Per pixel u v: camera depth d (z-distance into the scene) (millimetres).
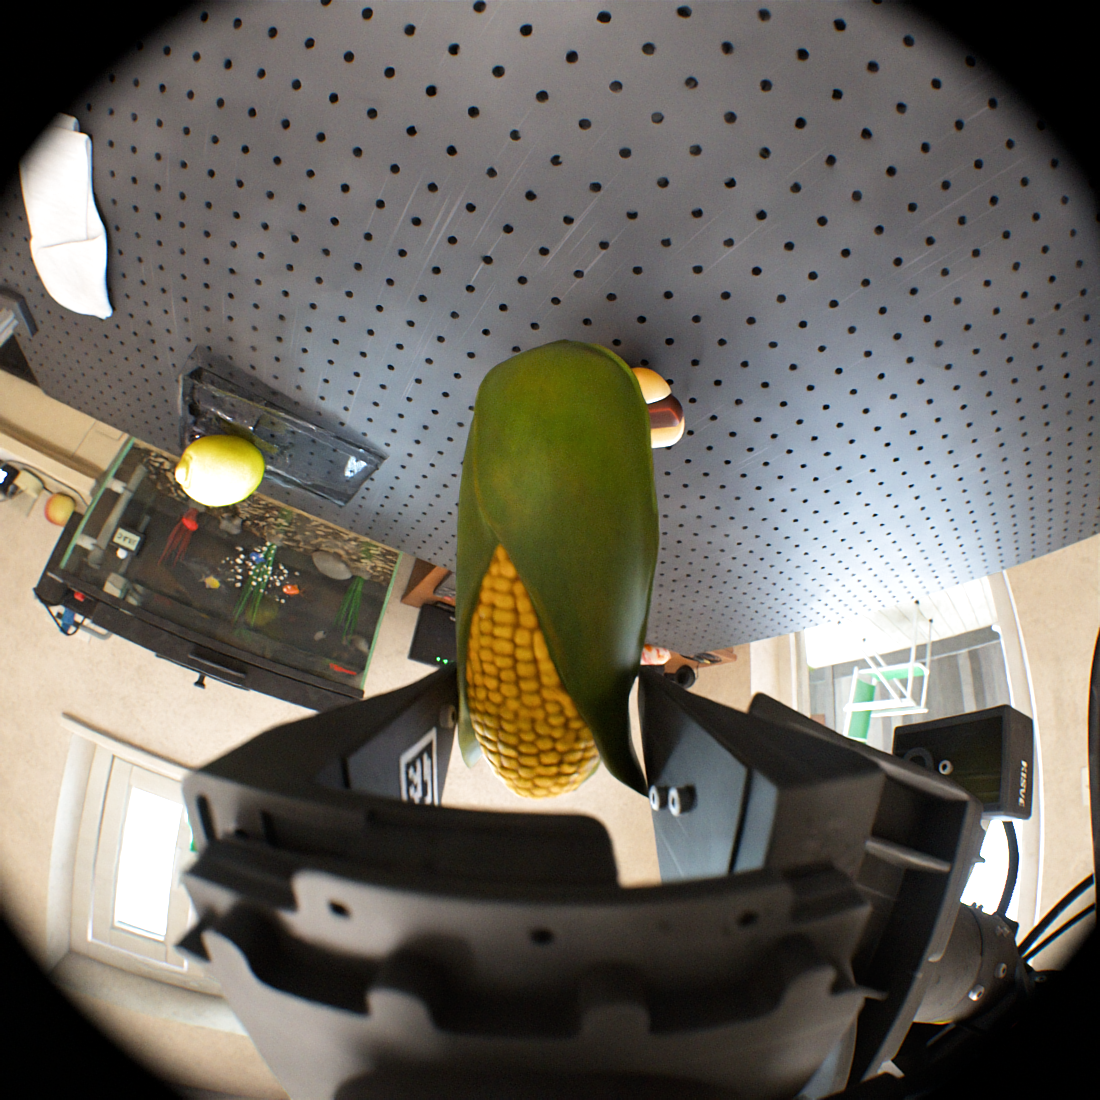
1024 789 90
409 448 398
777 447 323
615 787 1286
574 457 100
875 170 125
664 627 745
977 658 2436
